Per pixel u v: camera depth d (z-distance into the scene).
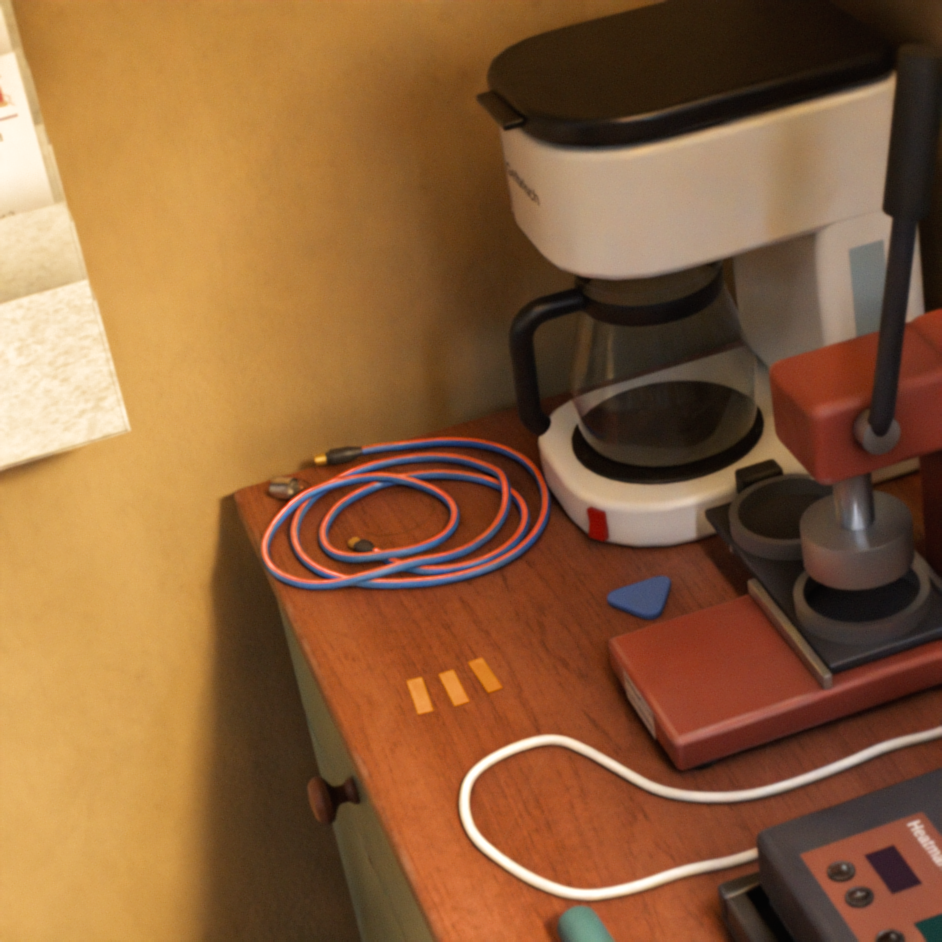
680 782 1.404
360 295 1.780
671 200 1.487
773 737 1.410
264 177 1.713
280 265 1.749
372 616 1.604
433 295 1.798
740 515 1.560
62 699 1.867
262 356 1.780
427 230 1.771
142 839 1.952
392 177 1.743
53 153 1.538
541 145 1.498
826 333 1.575
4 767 1.880
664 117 1.458
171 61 1.651
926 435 1.371
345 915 2.052
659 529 1.608
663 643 1.474
